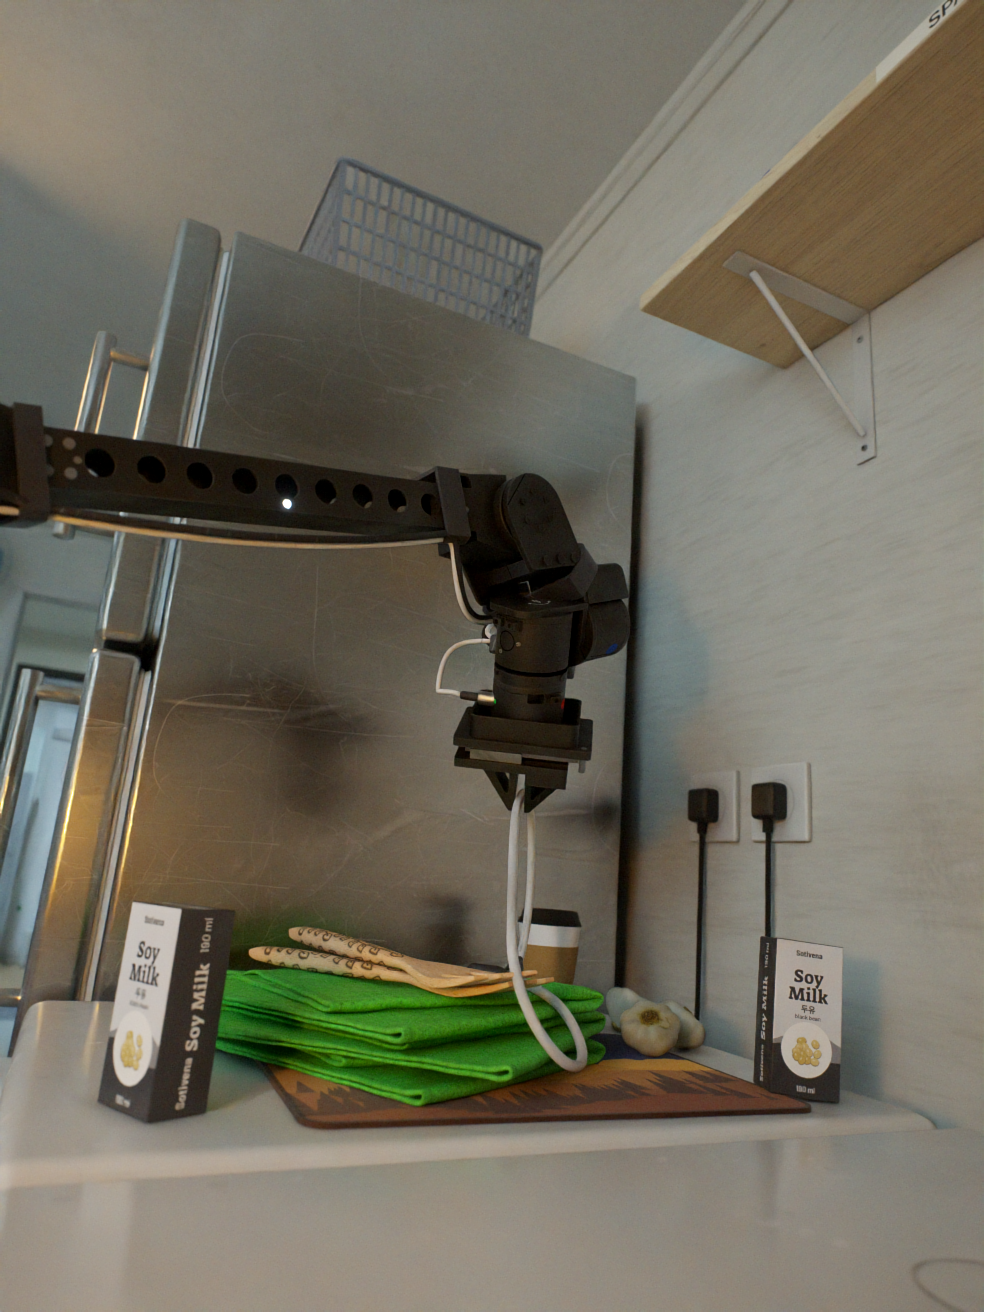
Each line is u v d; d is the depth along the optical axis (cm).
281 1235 31.5
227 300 101.8
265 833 91.3
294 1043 54.4
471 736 65.2
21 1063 53.9
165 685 90.0
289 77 147.6
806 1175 43.5
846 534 92.6
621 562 119.3
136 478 46.1
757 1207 38.4
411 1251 31.1
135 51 145.2
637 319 143.4
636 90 144.8
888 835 81.0
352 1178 37.9
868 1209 39.3
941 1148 50.6
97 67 148.7
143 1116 43.3
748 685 102.4
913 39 66.1
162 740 88.8
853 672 88.4
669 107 145.1
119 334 225.4
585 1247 32.6
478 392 114.7
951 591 79.6
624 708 125.8
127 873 84.9
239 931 88.3
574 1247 32.6
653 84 143.5
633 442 124.8
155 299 209.9
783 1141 49.4
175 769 88.8
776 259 88.5
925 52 66.0
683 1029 74.4
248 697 93.5
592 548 117.6
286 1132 43.6
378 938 94.3
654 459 130.7
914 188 78.5
